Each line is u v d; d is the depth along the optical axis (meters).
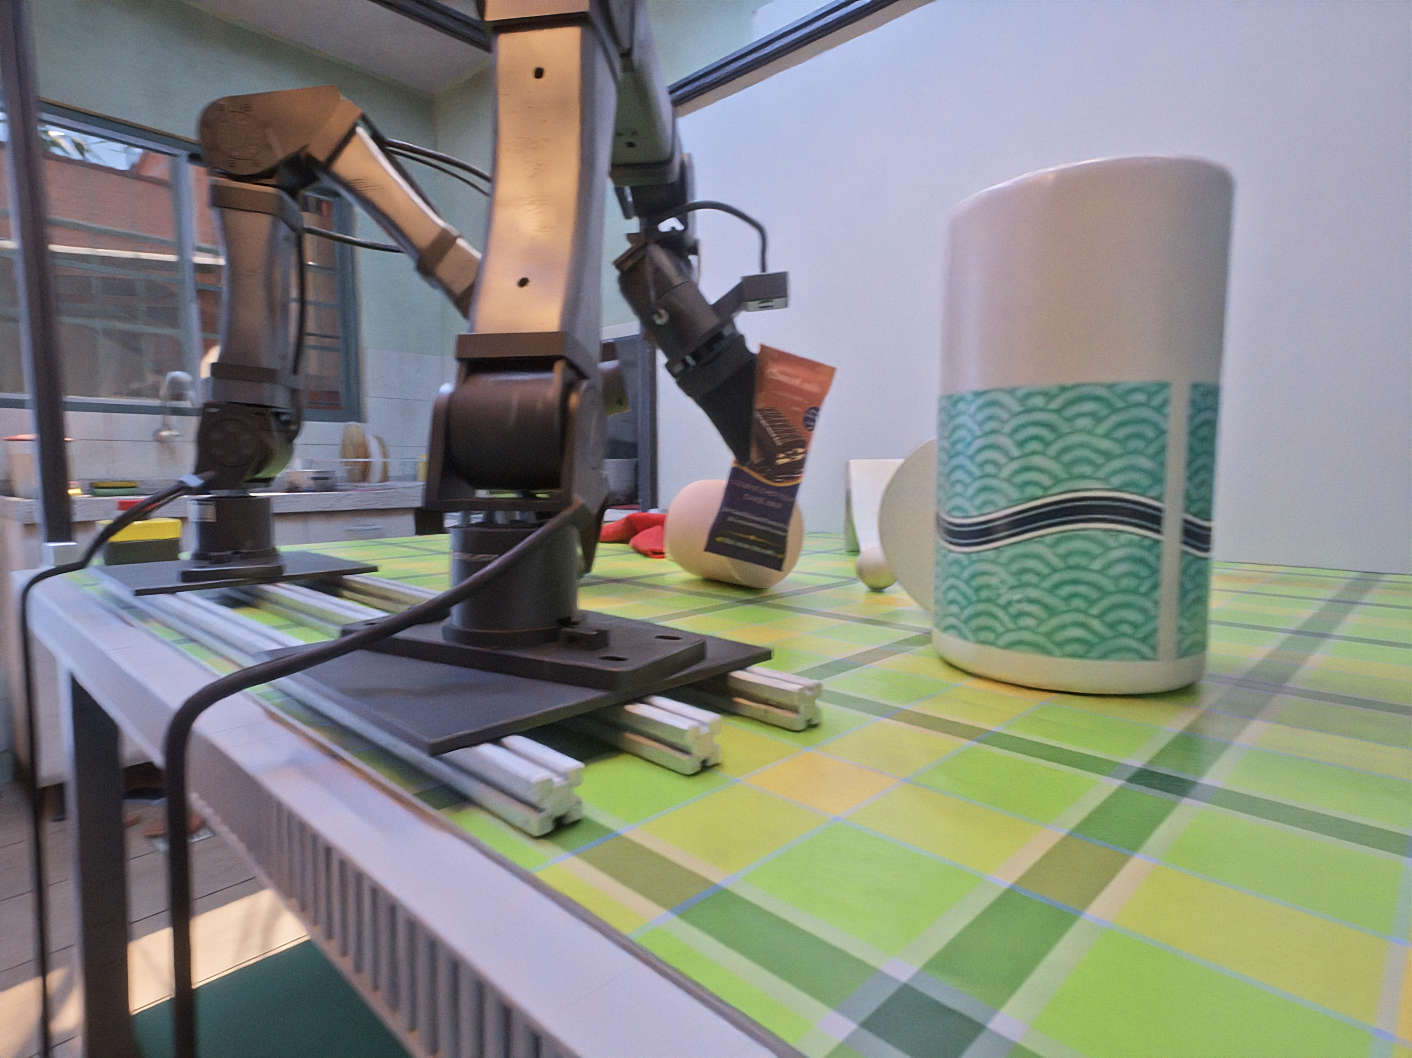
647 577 0.842
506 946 0.204
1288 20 0.904
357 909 0.255
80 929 0.996
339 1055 0.998
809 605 0.674
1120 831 0.262
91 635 0.581
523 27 0.424
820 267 1.361
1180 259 0.388
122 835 1.018
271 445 0.712
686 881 0.229
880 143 1.267
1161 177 0.383
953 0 1.171
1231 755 0.330
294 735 0.364
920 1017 0.174
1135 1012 0.177
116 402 2.643
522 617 0.372
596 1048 0.169
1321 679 0.447
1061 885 0.228
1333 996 0.184
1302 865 0.242
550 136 0.421
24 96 0.944
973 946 0.199
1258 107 0.925
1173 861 0.243
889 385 1.279
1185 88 0.974
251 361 0.701
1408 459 0.853
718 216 1.521
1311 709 0.393
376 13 2.760
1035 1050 0.165
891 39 1.244
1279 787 0.299
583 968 0.195
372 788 0.304
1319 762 0.324
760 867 0.237
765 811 0.275
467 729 0.283
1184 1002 0.180
